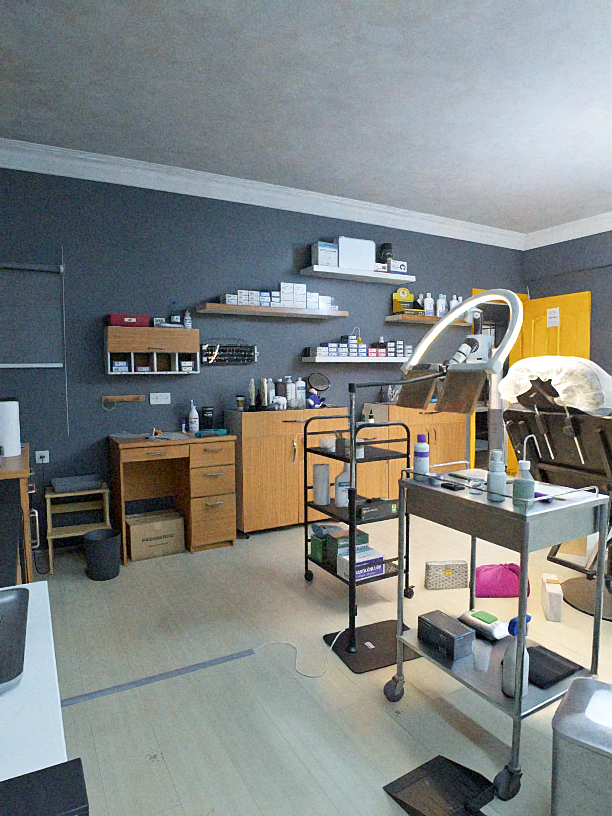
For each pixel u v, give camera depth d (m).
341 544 2.735
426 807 1.394
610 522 2.396
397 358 4.530
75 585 2.936
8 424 2.065
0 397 3.262
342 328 4.509
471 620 1.882
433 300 4.748
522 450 2.627
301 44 2.230
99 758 1.588
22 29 2.071
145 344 3.513
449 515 1.652
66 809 0.376
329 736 1.697
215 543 3.567
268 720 1.780
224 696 1.918
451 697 1.896
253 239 4.054
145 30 2.112
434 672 2.062
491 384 4.245
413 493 1.805
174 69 2.407
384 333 4.736
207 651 2.237
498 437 4.230
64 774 0.412
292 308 3.996
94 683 1.992
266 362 4.171
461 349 4.119
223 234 3.932
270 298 3.926
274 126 3.011
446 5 1.974
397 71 2.442
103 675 2.047
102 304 3.535
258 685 1.988
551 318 5.331
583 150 3.316
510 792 1.412
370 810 1.392
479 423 9.290
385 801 1.423
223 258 3.943
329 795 1.447
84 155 3.324
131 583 2.970
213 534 3.499
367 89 2.607
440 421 4.609
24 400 3.332
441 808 1.389
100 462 3.588
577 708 1.201
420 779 1.496
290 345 4.269
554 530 1.466
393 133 3.108
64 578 3.036
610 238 4.750
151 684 1.991
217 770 1.545
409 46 2.244
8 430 2.066
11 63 2.307
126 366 3.496
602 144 3.218
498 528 1.478
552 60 2.329
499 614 2.551
